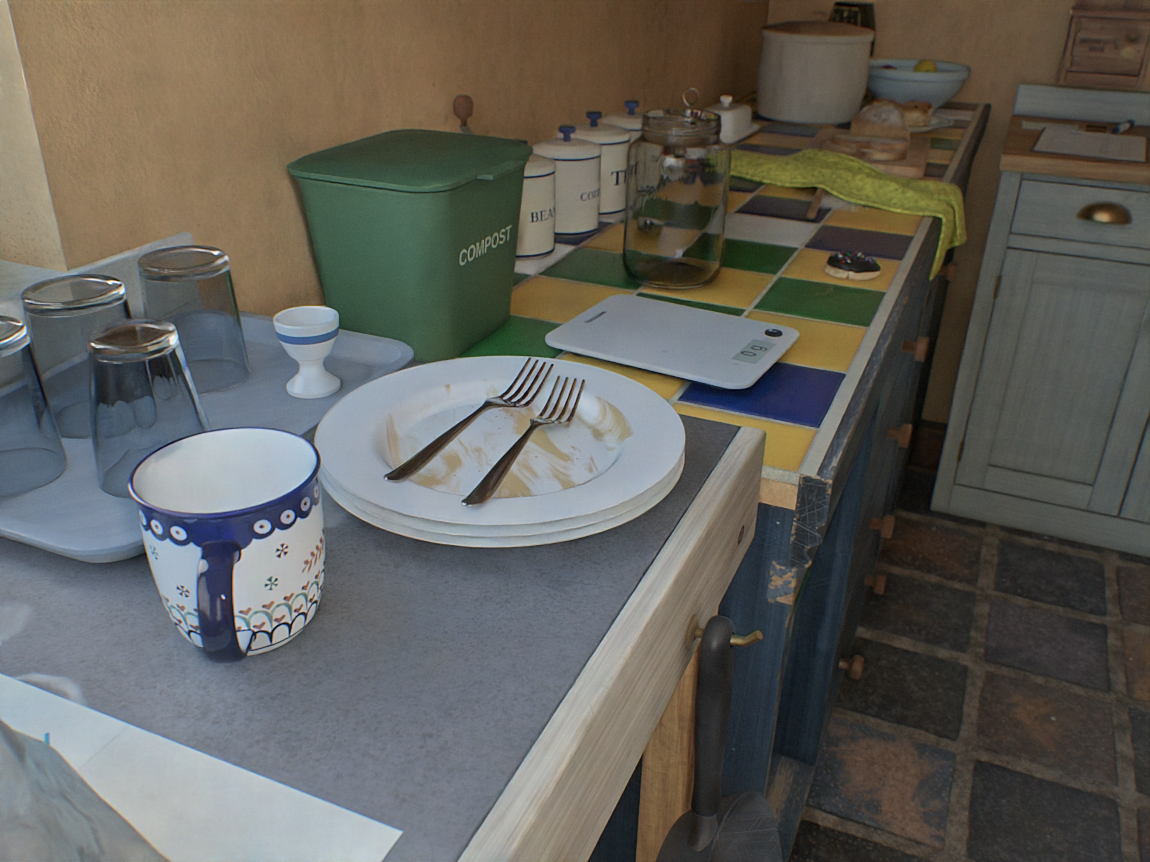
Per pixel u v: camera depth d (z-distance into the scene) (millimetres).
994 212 2143
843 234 1418
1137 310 2118
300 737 459
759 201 1579
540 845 436
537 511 573
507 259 1024
